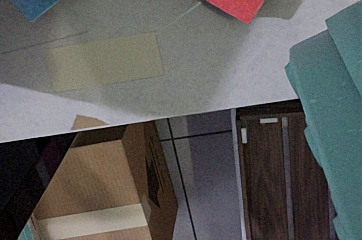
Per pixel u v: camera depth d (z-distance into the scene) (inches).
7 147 25.58
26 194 26.57
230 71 12.63
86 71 12.91
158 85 12.91
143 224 46.52
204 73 12.70
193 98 12.95
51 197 46.35
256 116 40.25
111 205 46.12
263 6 12.03
